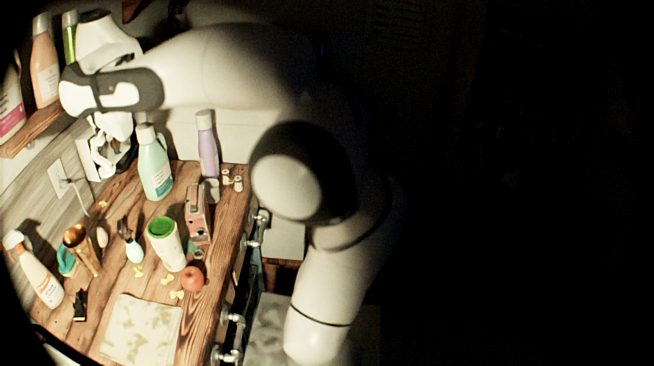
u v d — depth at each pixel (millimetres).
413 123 1843
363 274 380
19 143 346
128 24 956
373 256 359
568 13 1252
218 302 655
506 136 1597
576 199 1685
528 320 1405
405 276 1797
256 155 274
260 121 1072
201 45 297
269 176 268
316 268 406
